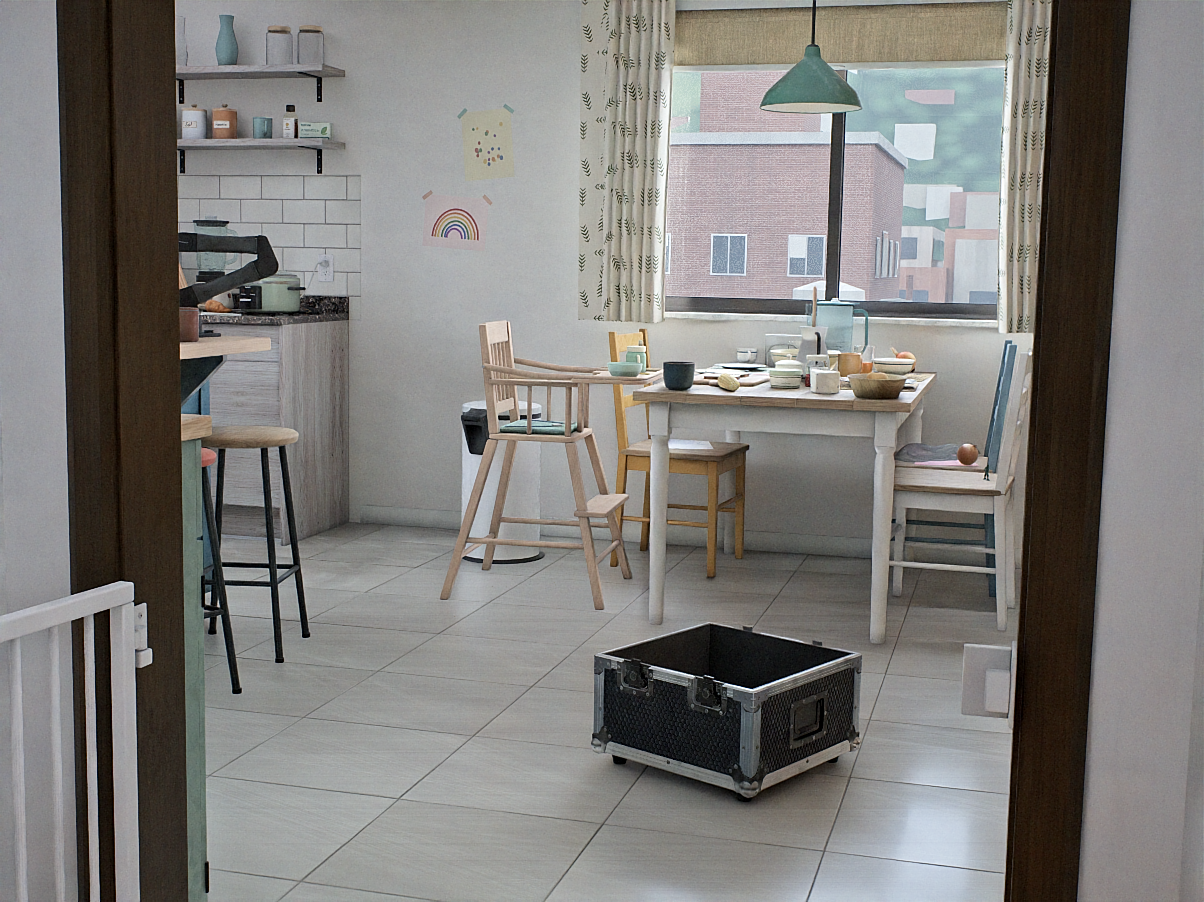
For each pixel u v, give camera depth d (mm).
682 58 5877
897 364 5345
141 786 1762
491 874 2812
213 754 3460
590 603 5067
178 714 1833
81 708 1728
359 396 6473
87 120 1640
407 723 3718
